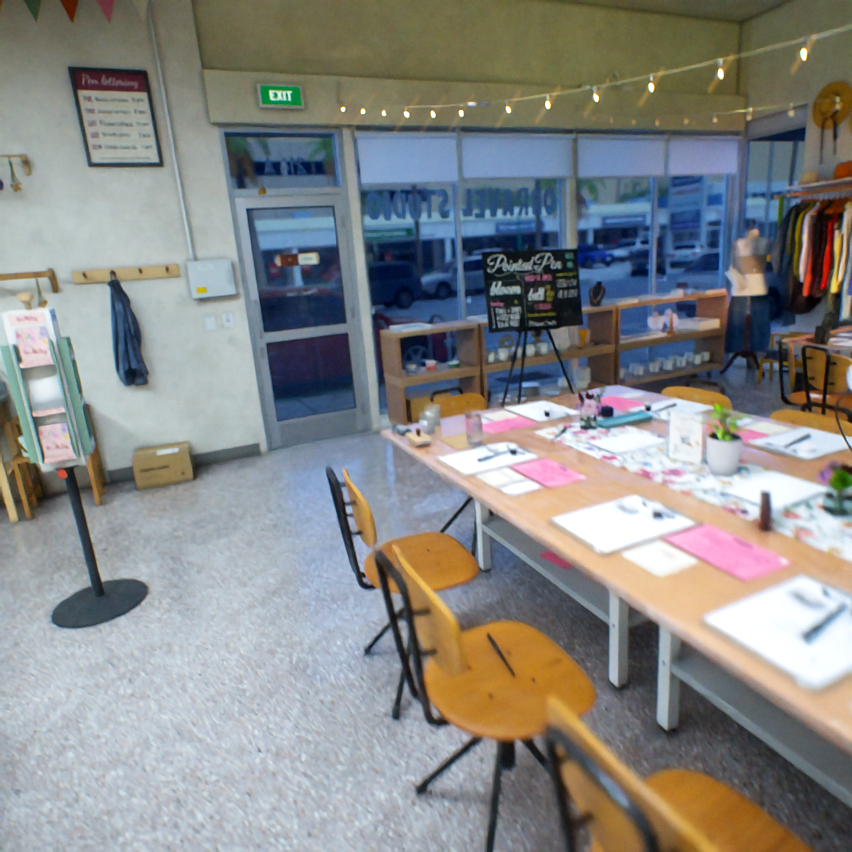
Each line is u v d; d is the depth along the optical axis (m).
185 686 2.270
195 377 4.759
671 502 1.749
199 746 1.974
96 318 4.390
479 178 5.418
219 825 1.685
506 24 5.302
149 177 4.344
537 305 4.399
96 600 2.871
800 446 2.084
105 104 4.136
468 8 5.133
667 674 1.824
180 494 4.288
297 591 2.877
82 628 2.707
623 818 0.820
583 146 5.804
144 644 2.552
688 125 6.206
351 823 1.661
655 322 6.388
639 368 6.124
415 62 5.041
